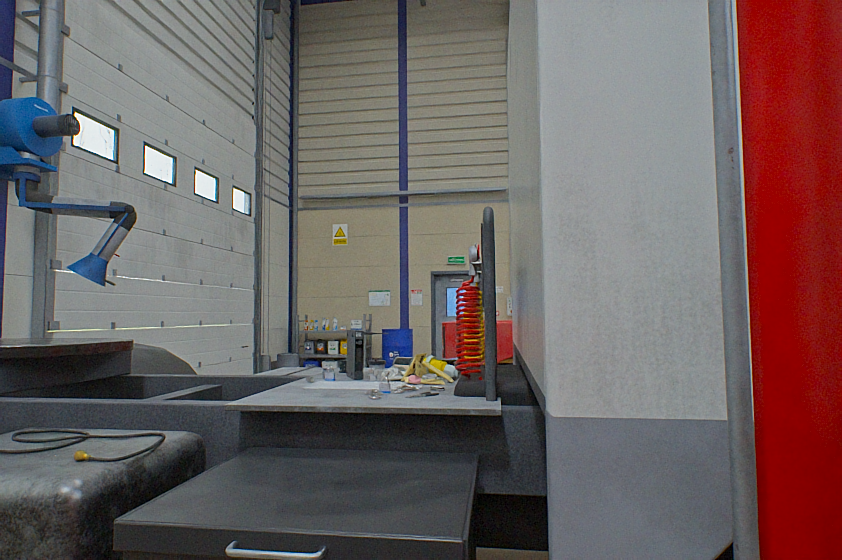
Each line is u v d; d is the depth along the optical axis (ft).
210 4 26.004
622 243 3.159
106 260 14.991
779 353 2.129
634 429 3.082
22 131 14.077
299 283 35.589
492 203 34.003
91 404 6.167
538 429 5.404
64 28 16.743
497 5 34.908
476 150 34.381
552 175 3.246
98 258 14.817
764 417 2.206
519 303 6.926
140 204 20.289
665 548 3.017
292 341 34.925
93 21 18.077
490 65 34.709
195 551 3.483
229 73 27.745
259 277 30.009
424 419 5.583
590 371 3.139
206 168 24.973
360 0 36.240
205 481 4.450
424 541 3.268
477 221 34.073
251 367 29.127
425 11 35.619
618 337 3.128
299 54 36.655
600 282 3.163
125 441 5.058
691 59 3.167
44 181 15.931
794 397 2.048
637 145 3.182
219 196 26.099
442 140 34.760
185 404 5.998
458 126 34.660
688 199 3.119
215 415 5.931
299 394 6.190
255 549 3.423
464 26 35.032
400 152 35.123
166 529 3.522
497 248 33.772
